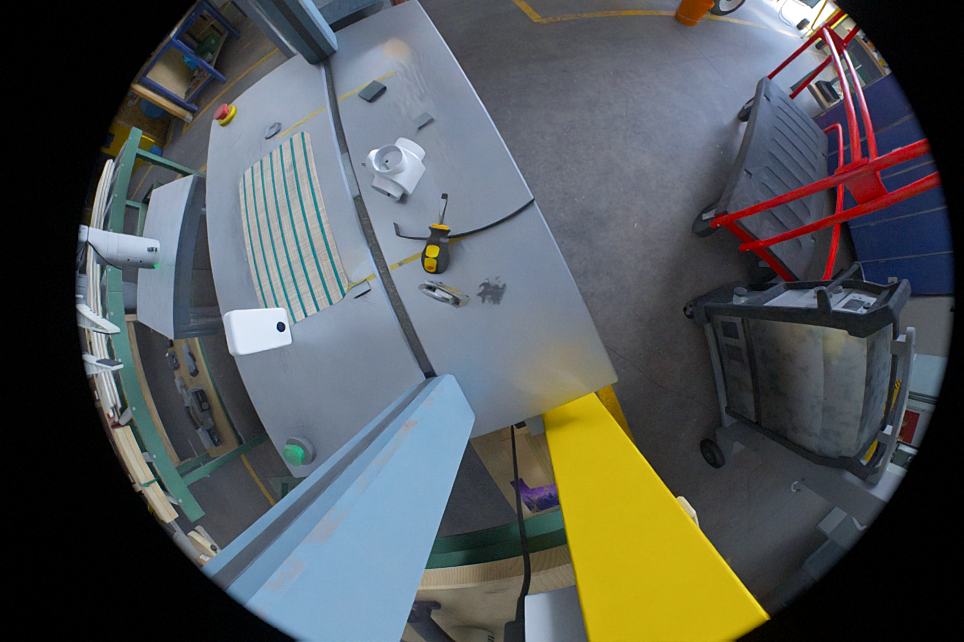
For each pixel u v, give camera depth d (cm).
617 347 110.2
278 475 106.3
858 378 33.8
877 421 30.9
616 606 7.6
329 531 6.6
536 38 117.2
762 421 71.7
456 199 31.7
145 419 35.4
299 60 33.1
